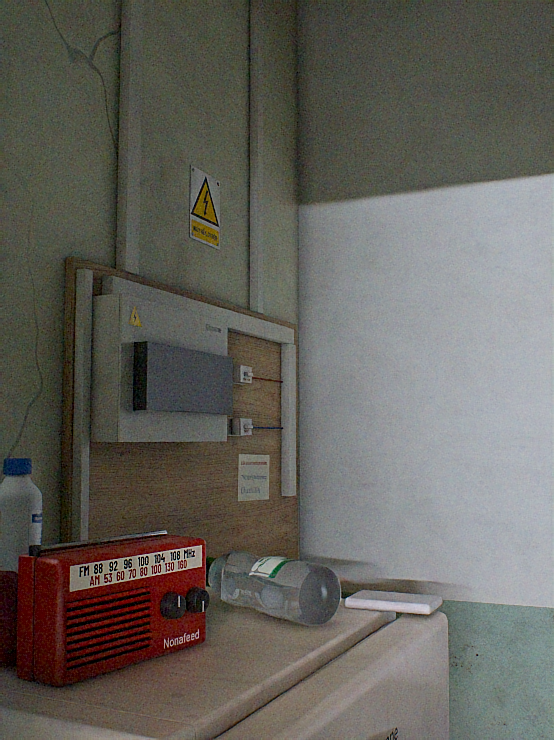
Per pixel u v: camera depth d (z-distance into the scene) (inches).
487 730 71.44
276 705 23.61
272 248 77.42
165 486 57.98
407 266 78.01
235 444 67.73
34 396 47.18
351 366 79.67
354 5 82.55
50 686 24.85
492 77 75.84
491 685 71.62
